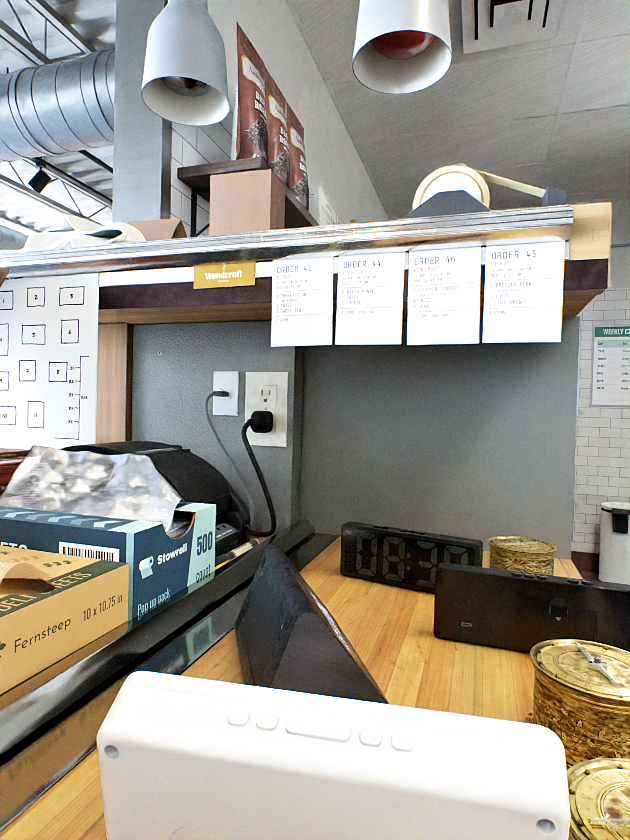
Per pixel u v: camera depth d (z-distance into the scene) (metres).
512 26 2.327
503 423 0.746
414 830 0.167
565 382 0.720
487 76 2.688
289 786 0.174
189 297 0.703
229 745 0.180
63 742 0.301
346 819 0.172
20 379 0.791
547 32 2.353
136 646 0.402
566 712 0.276
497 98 2.873
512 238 0.569
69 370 0.762
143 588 0.448
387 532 0.588
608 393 4.184
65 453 0.604
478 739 0.178
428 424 0.778
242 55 1.452
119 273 0.736
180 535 0.510
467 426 0.761
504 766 0.169
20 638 0.330
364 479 0.809
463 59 2.559
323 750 0.176
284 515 0.804
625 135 3.217
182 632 0.450
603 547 3.938
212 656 0.411
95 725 0.317
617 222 4.155
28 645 0.336
